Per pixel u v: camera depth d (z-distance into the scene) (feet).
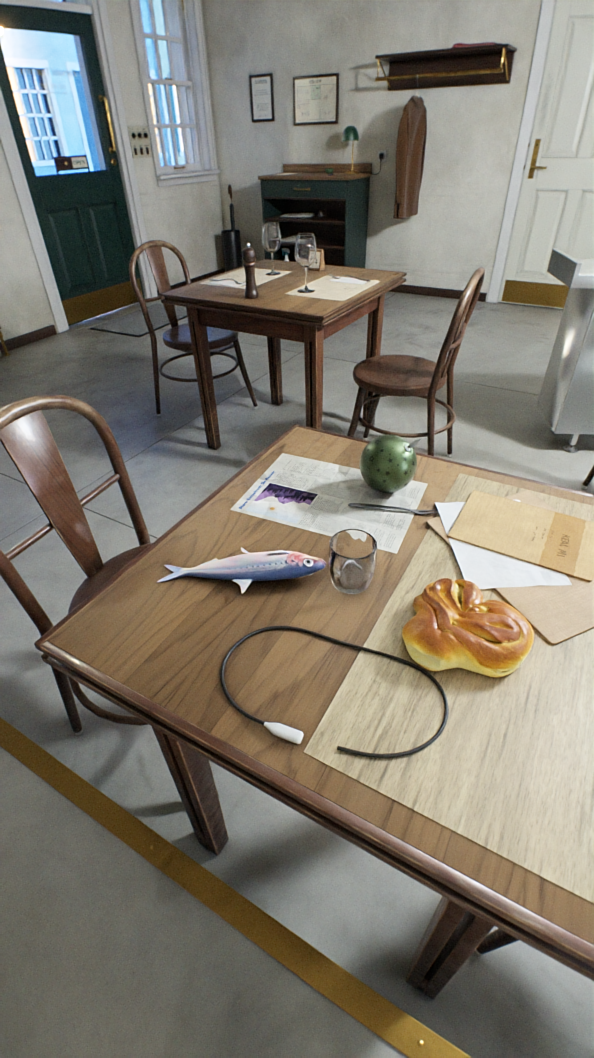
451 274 15.380
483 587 2.287
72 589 5.911
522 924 1.322
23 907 2.403
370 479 2.797
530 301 14.692
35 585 5.980
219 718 1.822
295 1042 2.010
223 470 7.928
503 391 10.018
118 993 2.145
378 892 3.450
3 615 5.609
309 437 3.492
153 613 2.237
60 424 9.399
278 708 1.848
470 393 9.981
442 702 1.842
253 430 8.973
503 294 14.955
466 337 12.685
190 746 1.842
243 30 14.646
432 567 2.416
